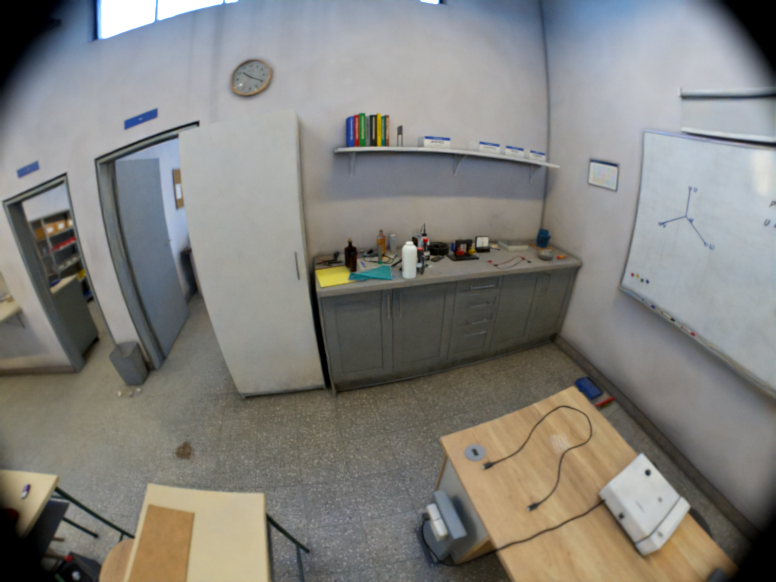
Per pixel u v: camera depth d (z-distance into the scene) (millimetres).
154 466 1224
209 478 1289
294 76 1500
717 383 869
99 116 1031
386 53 1571
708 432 868
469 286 1961
